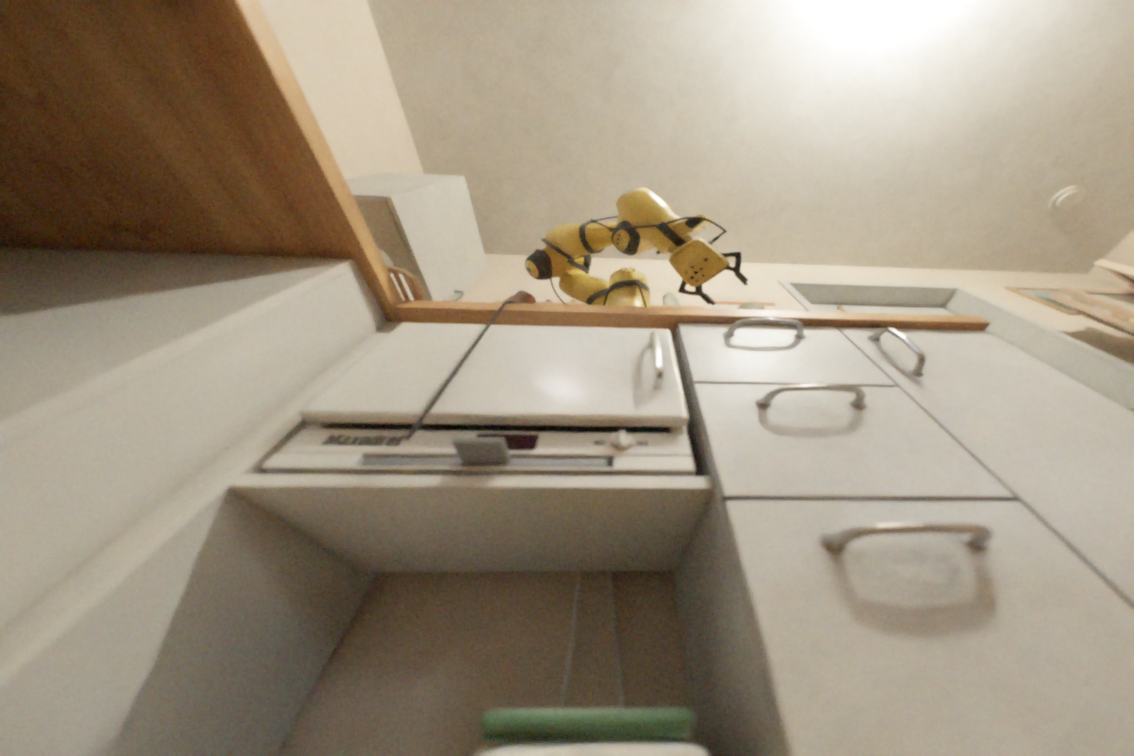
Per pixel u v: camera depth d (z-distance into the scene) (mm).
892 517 360
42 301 428
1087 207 2109
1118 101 1746
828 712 235
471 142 1818
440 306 687
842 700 240
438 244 1421
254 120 467
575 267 1200
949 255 2313
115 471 326
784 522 350
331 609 524
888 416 493
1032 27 1552
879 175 1964
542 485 395
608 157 1878
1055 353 1582
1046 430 483
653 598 626
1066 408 526
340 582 540
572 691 518
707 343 645
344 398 460
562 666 542
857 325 729
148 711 319
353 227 571
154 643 322
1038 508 376
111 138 478
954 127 1810
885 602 293
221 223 561
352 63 1397
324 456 411
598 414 455
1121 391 1370
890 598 296
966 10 1511
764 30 1543
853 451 435
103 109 456
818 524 350
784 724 230
